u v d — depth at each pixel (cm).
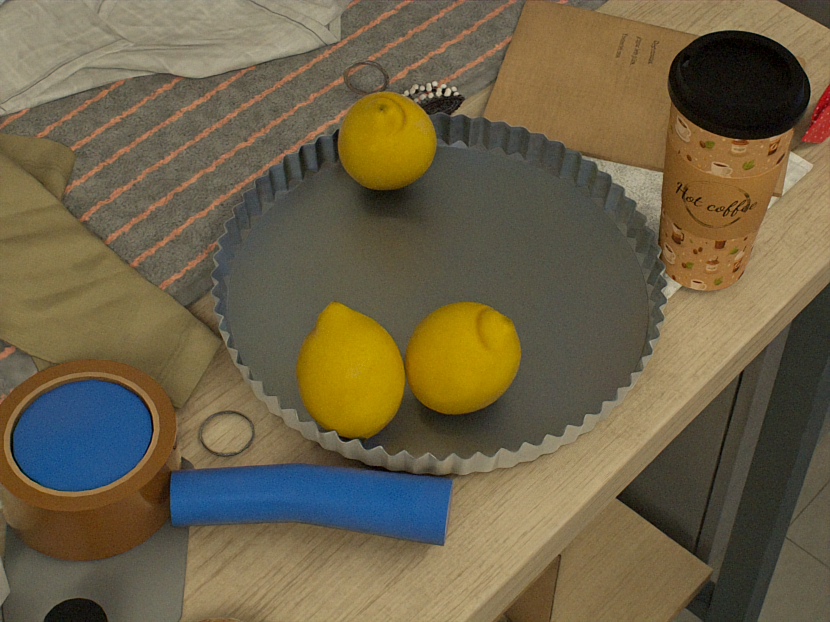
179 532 91.2
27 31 116.3
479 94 117.5
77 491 87.0
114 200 107.9
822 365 136.6
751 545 157.7
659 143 113.8
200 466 94.5
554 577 154.6
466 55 119.6
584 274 105.3
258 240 105.8
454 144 112.7
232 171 110.3
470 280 104.5
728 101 94.8
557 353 100.9
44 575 88.9
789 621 190.8
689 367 101.3
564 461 96.0
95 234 105.8
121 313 100.2
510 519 93.1
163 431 89.7
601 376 99.8
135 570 89.4
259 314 101.7
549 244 106.9
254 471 89.3
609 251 106.8
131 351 98.9
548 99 116.3
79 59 115.1
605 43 120.8
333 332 92.6
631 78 118.3
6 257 102.2
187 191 108.8
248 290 102.9
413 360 94.6
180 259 104.7
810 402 140.2
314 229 106.7
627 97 116.9
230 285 103.1
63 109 113.6
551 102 116.1
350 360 91.8
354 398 91.9
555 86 117.3
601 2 124.7
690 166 97.4
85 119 113.0
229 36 118.2
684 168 97.9
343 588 89.5
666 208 102.1
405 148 104.1
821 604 192.6
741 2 126.2
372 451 92.8
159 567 89.6
